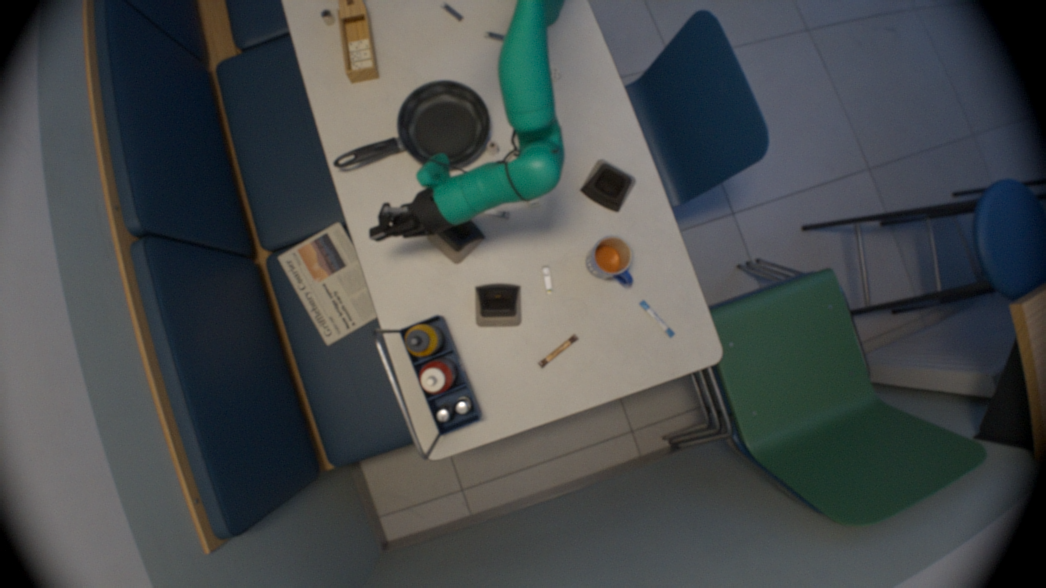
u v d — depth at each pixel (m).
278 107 1.371
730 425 1.219
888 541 0.816
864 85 1.894
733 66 1.044
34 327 0.624
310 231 1.351
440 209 0.758
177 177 1.057
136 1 1.051
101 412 0.709
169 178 1.026
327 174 1.359
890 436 1.050
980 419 1.074
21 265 0.627
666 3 1.897
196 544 0.813
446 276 1.058
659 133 1.371
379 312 1.050
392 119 1.081
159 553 0.719
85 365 0.706
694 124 1.236
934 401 1.294
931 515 0.827
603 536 1.277
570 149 1.084
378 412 1.316
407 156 1.075
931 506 0.853
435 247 1.062
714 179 1.234
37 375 0.605
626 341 1.056
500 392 1.043
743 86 1.039
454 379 0.978
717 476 1.397
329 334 1.319
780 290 1.229
